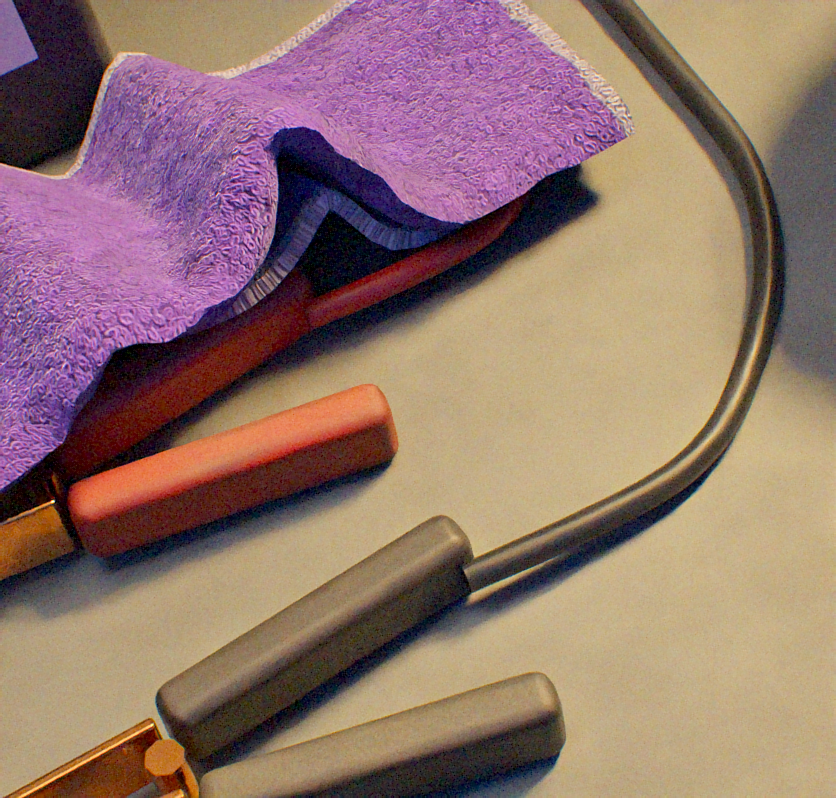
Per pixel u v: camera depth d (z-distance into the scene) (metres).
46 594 0.471
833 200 0.494
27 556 0.466
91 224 0.479
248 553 0.467
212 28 0.567
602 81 0.499
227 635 0.456
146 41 0.568
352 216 0.483
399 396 0.484
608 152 0.515
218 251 0.455
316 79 0.536
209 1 0.573
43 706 0.454
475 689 0.418
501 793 0.423
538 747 0.418
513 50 0.513
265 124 0.457
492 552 0.442
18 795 0.416
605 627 0.440
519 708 0.412
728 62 0.525
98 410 0.472
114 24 0.575
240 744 0.440
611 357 0.480
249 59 0.557
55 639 0.464
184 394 0.483
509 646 0.442
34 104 0.534
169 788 0.419
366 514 0.467
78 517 0.456
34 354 0.453
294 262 0.478
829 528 0.444
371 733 0.413
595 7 0.544
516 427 0.473
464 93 0.510
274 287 0.478
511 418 0.475
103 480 0.459
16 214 0.477
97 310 0.447
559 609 0.445
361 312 0.501
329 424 0.460
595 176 0.512
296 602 0.435
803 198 0.496
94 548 0.463
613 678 0.433
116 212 0.496
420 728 0.412
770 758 0.417
